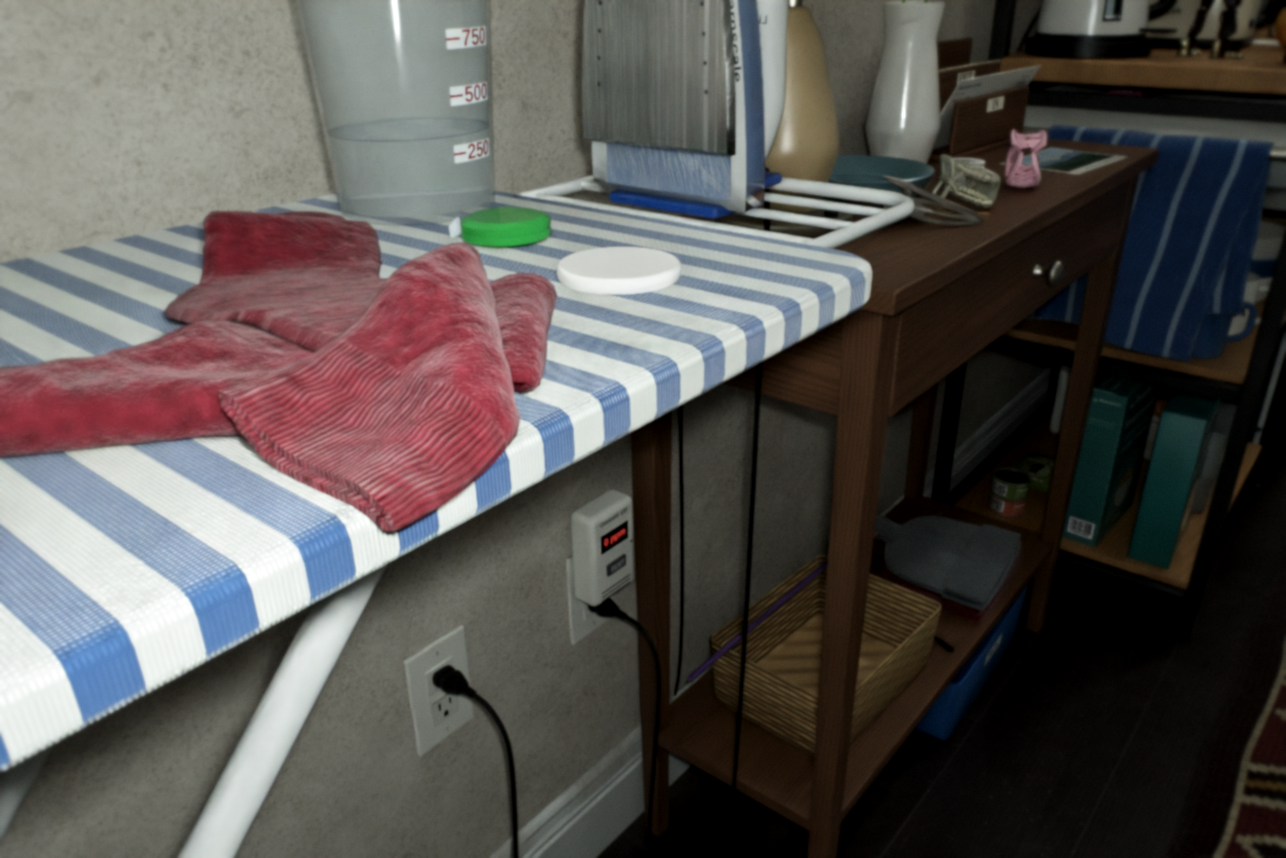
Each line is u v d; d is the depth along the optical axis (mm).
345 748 871
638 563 1100
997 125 1312
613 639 1168
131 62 582
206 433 304
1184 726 1439
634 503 1067
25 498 278
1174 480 1576
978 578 1404
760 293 439
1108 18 1407
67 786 673
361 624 846
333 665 413
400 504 267
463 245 361
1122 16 1407
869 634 1354
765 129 688
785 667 1302
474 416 292
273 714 400
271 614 252
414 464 278
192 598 235
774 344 419
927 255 852
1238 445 1454
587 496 1052
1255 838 1241
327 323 356
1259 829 1254
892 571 1446
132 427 297
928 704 1241
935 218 974
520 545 986
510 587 991
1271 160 1263
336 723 854
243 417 288
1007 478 1782
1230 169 1284
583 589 1047
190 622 234
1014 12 1461
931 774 1364
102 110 577
